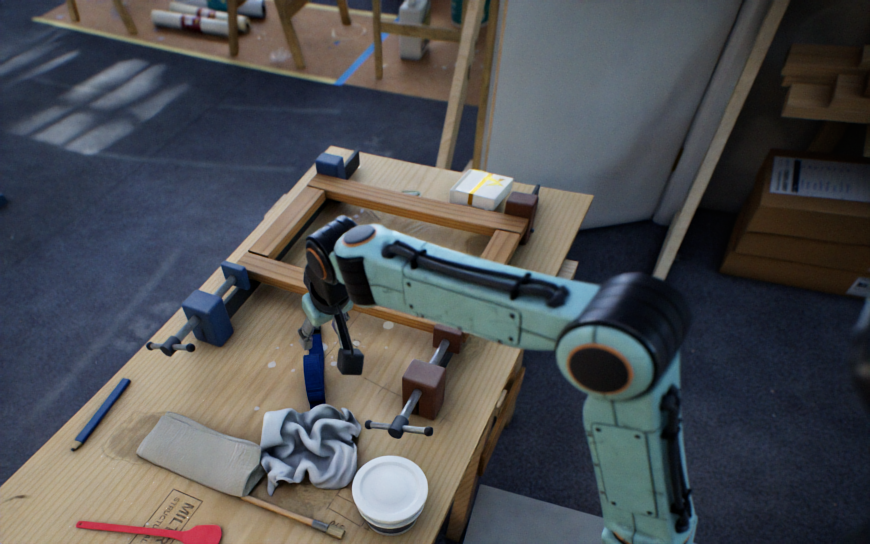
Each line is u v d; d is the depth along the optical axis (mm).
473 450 832
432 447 840
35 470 862
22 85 3314
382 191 1133
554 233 1112
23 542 793
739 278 2081
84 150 2899
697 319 1982
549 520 930
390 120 2914
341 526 773
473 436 847
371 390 913
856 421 1706
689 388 1814
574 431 1747
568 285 397
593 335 362
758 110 2036
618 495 473
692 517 489
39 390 1987
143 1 3924
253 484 812
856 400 1748
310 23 3611
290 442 832
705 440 1700
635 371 361
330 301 575
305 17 3663
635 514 478
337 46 3414
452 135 2125
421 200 1107
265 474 831
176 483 832
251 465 804
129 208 2600
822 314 1953
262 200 2587
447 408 881
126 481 840
